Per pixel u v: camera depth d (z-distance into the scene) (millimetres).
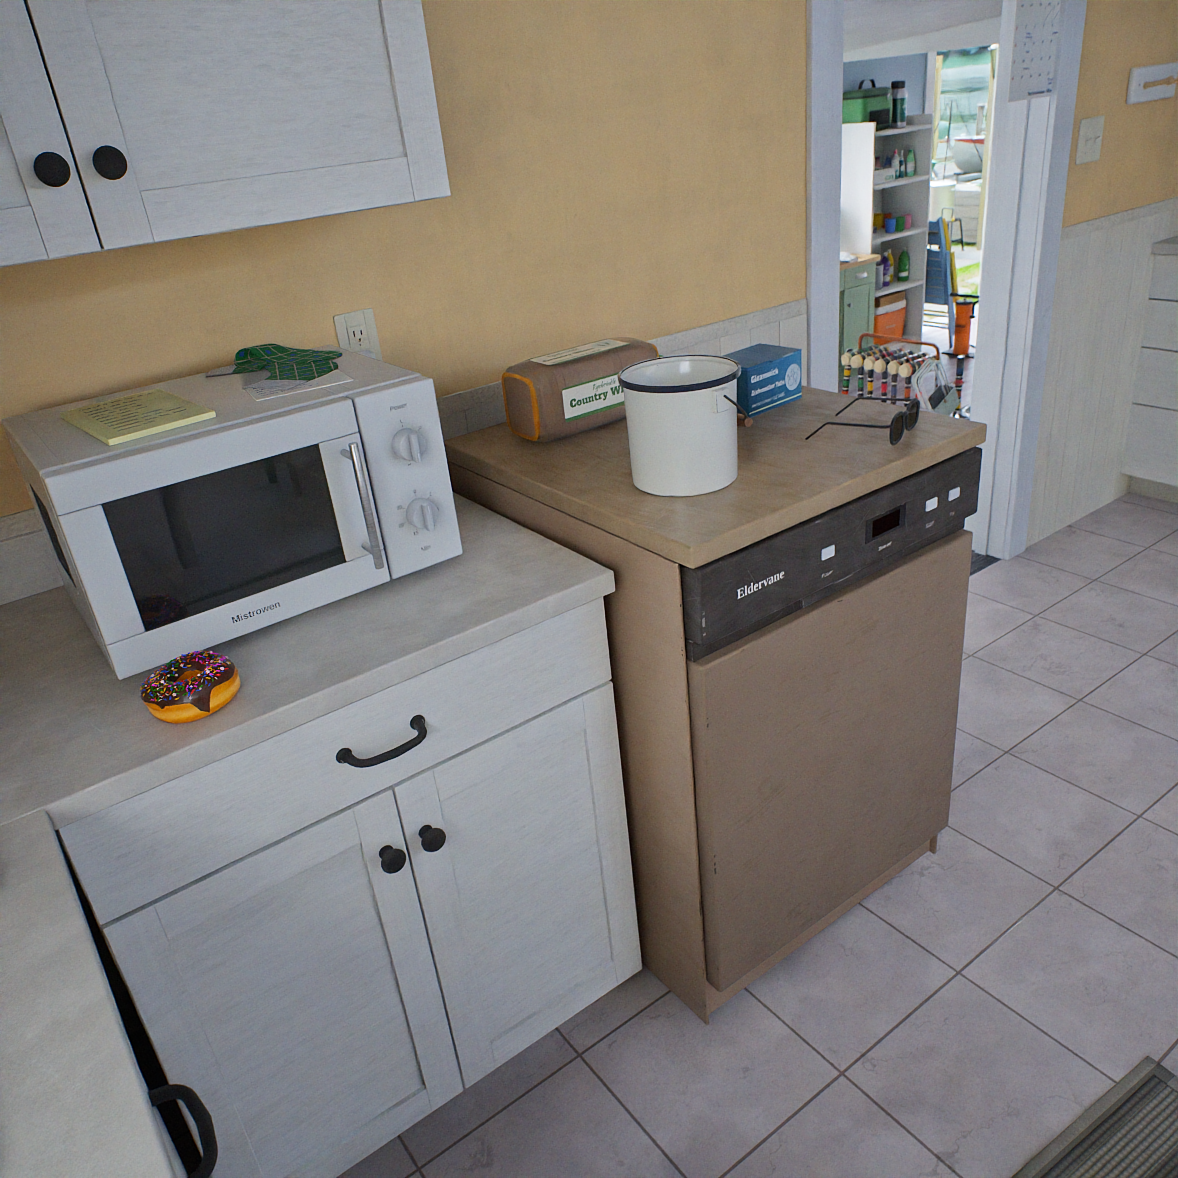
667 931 1620
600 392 1626
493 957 1458
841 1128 1485
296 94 1169
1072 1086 1509
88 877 1037
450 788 1295
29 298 1331
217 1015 1198
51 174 1016
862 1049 1601
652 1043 1650
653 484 1358
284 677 1146
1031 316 2754
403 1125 1445
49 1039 709
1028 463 2981
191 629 1179
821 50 1993
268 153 1171
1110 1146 1415
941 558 1545
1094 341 3009
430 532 1335
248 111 1144
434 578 1350
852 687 1511
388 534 1298
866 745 1588
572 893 1518
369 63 1207
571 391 1591
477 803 1342
